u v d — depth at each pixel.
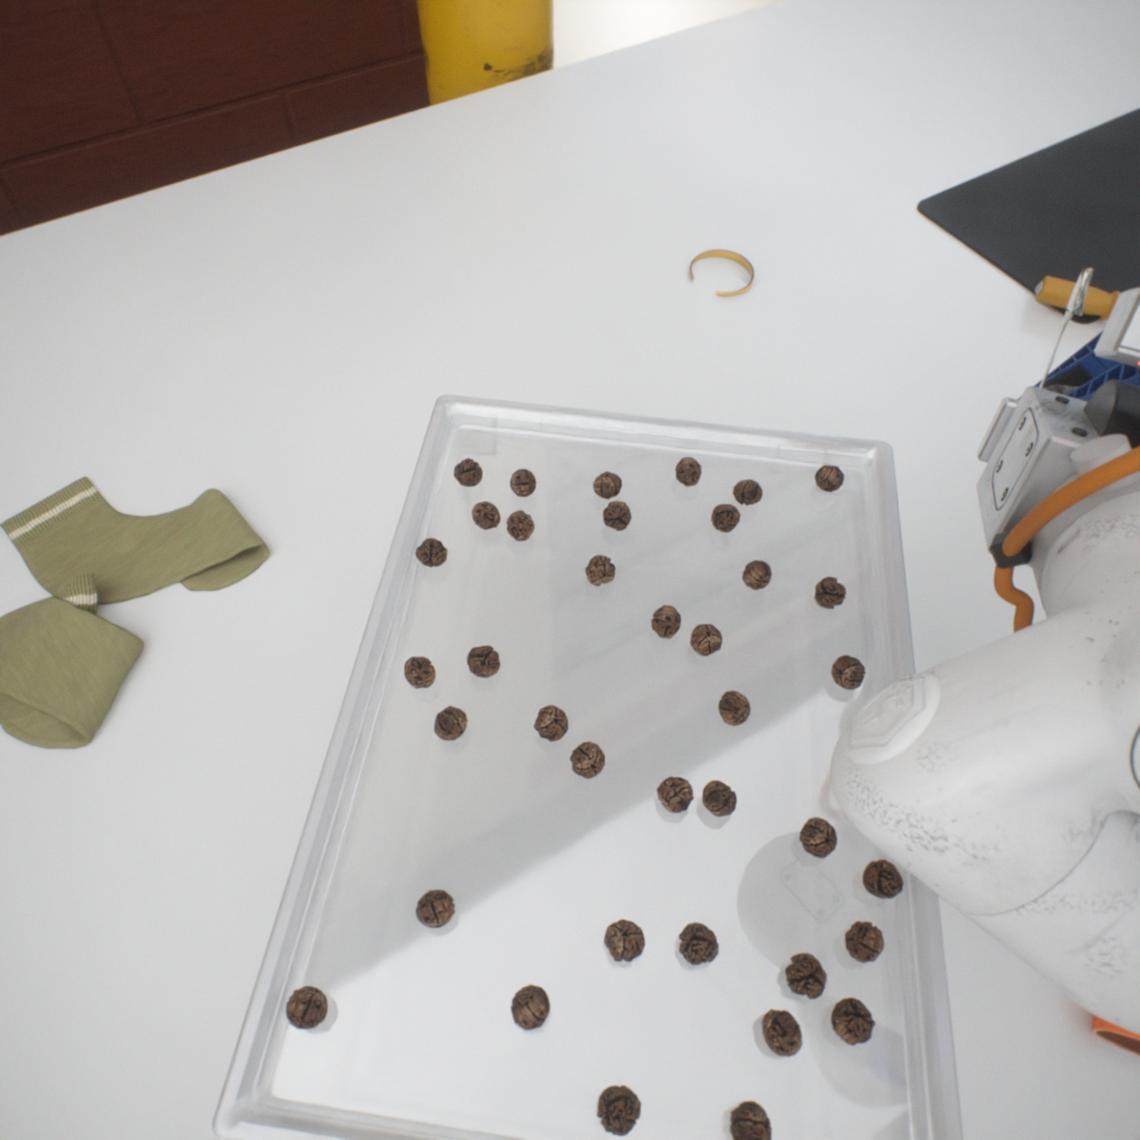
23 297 0.755
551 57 1.063
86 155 1.171
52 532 0.610
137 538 0.608
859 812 0.280
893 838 0.272
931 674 0.291
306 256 0.792
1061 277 0.784
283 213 0.829
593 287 0.773
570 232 0.818
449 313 0.750
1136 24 1.071
